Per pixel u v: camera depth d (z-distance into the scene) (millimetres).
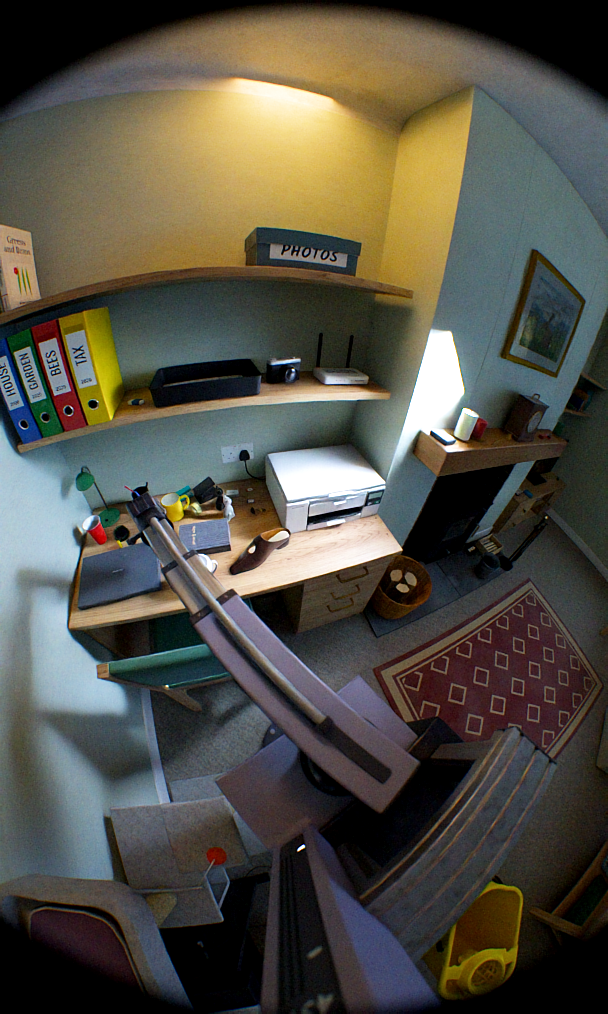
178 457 1084
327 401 1165
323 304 849
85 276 480
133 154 265
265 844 241
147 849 323
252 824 266
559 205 367
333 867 158
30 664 435
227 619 373
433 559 1803
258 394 789
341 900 90
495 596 1747
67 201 282
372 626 1536
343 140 386
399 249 667
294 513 997
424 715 1160
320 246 532
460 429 933
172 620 993
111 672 476
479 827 149
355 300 869
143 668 503
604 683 1131
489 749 240
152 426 944
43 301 342
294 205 551
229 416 1050
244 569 917
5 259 230
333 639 1481
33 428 520
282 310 822
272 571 941
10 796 168
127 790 550
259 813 283
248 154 380
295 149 395
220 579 893
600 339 1422
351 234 670
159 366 802
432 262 579
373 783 242
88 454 890
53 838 182
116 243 455
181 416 968
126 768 624
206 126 269
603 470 1833
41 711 398
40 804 221
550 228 446
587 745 844
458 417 1015
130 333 679
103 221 385
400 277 721
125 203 375
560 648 1396
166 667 526
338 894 99
